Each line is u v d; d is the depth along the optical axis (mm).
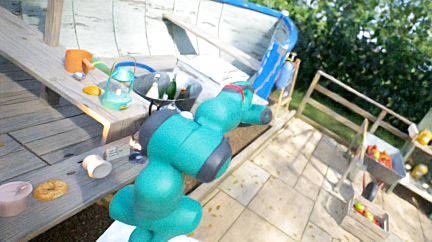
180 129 545
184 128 551
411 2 18636
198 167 539
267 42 4014
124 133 1299
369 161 3113
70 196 916
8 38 1336
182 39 2988
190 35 3083
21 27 1475
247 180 2592
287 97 4024
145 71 2242
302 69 6141
